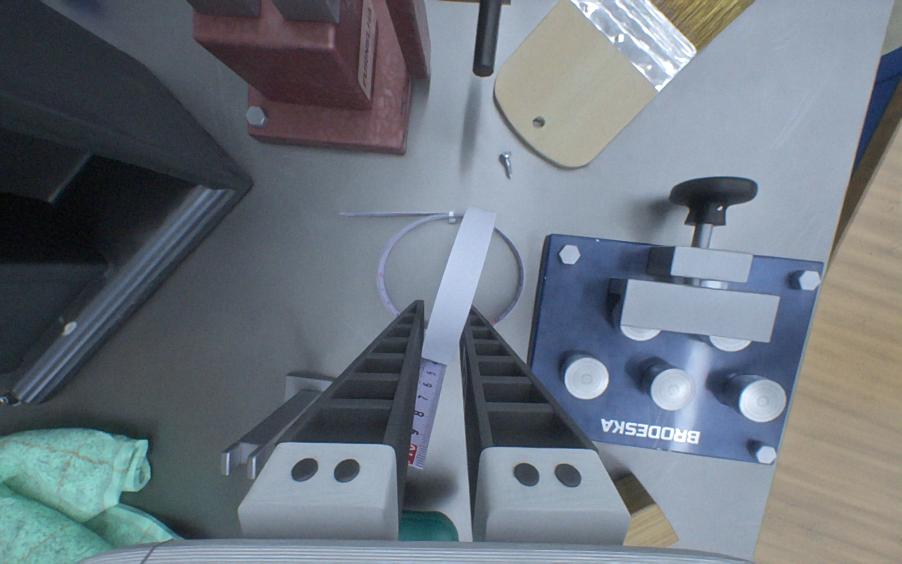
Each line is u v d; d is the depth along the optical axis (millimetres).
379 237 205
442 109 194
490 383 83
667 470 211
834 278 248
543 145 187
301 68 147
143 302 221
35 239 172
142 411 231
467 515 224
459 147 196
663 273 169
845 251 246
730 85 183
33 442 208
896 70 248
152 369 226
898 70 246
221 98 202
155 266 203
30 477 219
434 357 133
